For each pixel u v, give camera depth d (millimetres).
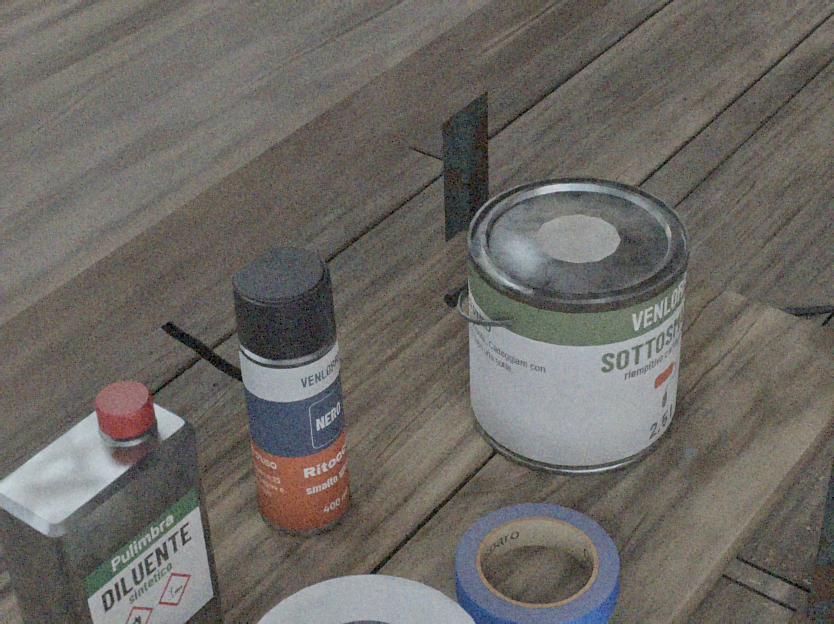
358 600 912
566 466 1118
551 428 1099
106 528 879
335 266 1805
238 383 1641
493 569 1052
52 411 1612
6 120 452
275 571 1056
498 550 1058
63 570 865
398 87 485
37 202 416
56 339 396
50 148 439
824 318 1705
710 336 1248
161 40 489
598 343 1050
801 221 1854
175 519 930
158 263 419
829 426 1173
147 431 904
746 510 1090
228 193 433
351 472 1132
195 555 960
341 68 472
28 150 438
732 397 1187
